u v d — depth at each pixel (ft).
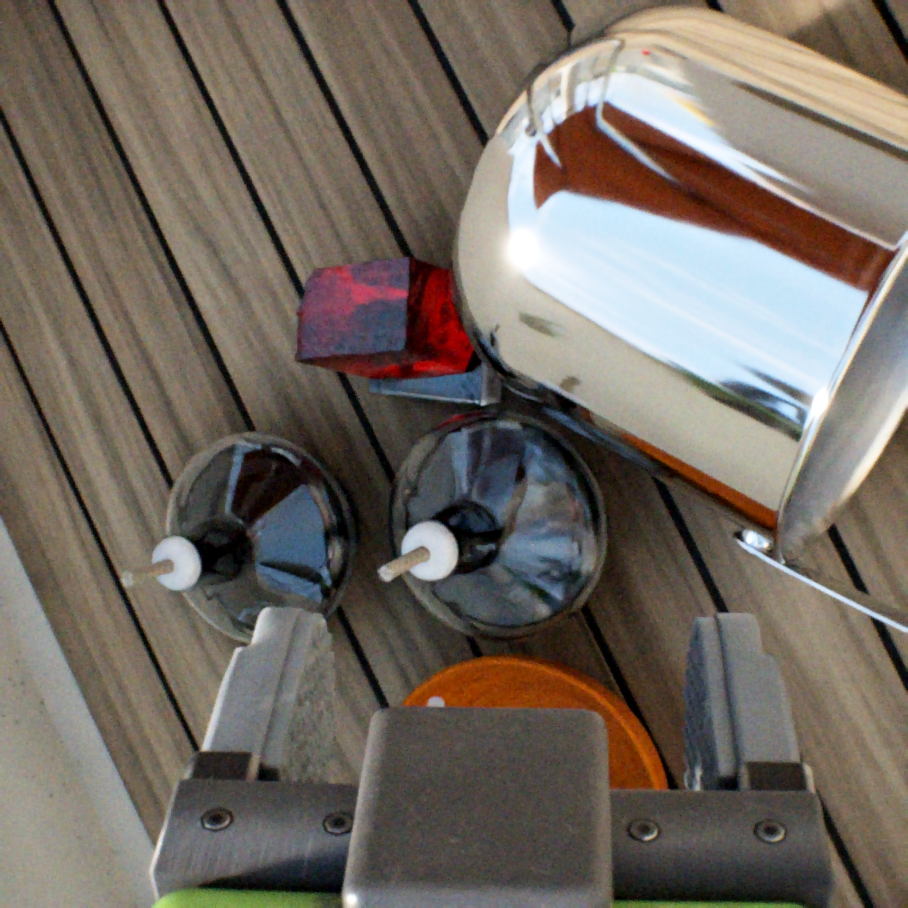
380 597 2.077
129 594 2.269
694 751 0.869
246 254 2.102
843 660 1.803
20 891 2.184
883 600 1.773
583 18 1.844
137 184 2.173
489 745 0.626
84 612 2.314
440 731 0.634
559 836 0.578
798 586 1.816
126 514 2.252
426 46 1.941
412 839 0.580
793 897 0.646
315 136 2.030
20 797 2.269
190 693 2.242
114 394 2.234
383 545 2.064
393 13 1.956
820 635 1.812
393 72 1.967
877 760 1.799
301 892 0.656
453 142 1.942
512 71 1.893
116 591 2.280
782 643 1.834
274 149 2.061
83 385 2.258
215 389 2.154
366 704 2.109
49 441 2.304
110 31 2.158
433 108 1.948
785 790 0.719
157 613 2.250
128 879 2.372
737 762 0.747
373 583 2.079
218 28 2.076
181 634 2.235
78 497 2.294
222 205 2.110
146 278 2.183
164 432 2.203
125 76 2.156
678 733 1.909
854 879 1.833
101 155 2.192
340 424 2.070
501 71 1.900
